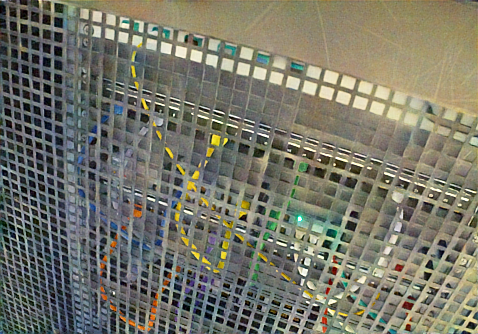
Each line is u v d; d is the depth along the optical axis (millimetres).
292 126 328
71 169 568
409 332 387
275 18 288
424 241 340
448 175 310
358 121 426
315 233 366
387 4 264
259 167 482
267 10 287
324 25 281
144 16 314
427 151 306
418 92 283
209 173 369
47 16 605
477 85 269
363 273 371
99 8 321
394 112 412
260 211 467
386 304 379
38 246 772
